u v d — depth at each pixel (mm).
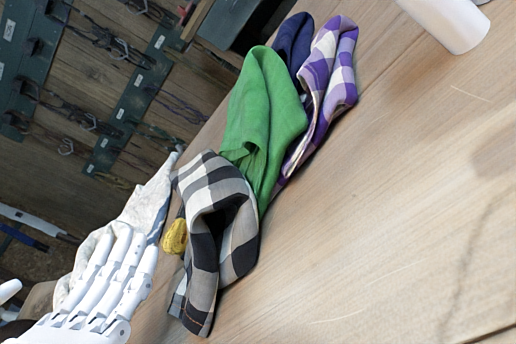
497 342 110
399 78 214
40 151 2777
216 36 1644
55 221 3276
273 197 275
